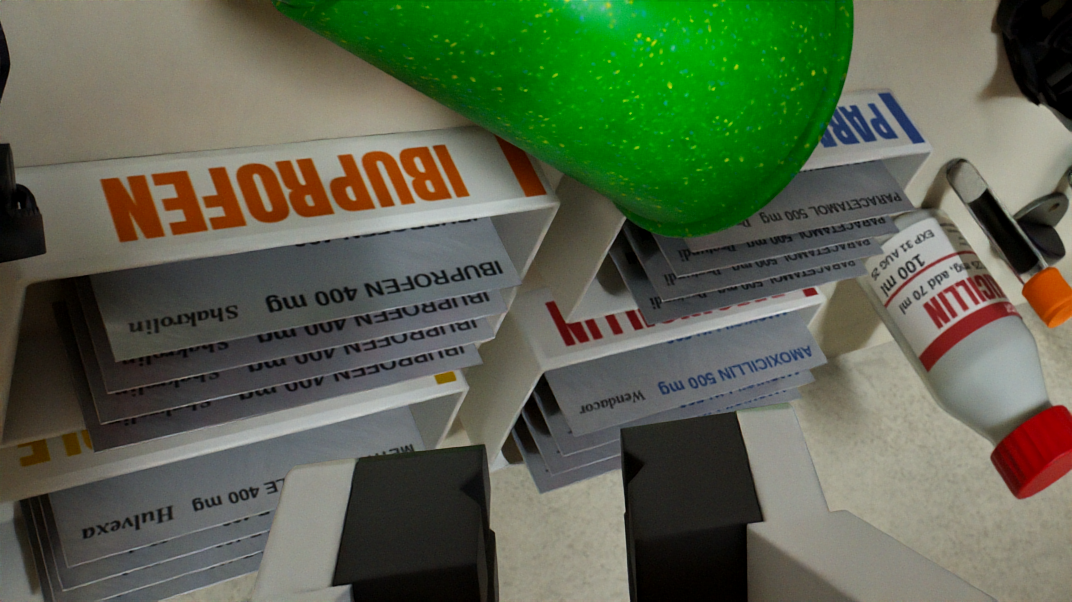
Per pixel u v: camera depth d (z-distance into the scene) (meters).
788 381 0.479
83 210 0.271
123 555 0.328
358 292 0.303
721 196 0.283
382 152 0.322
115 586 0.333
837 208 0.410
